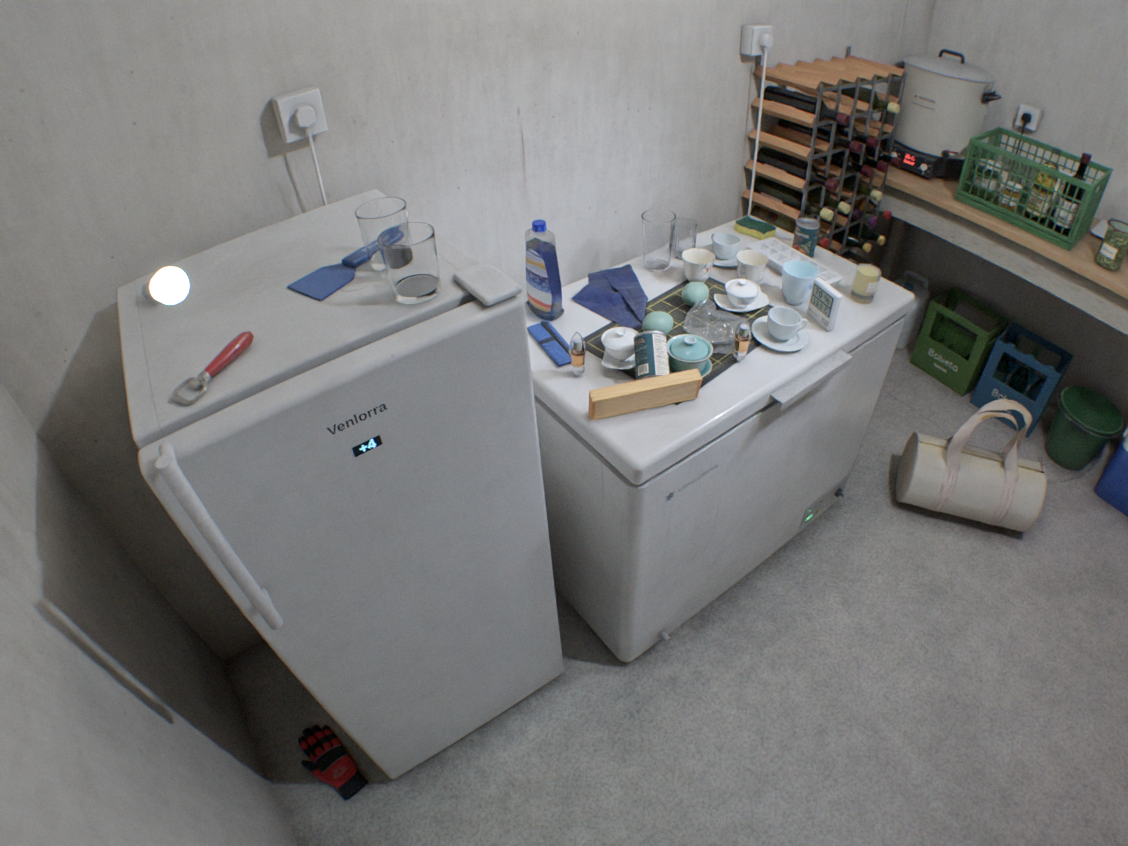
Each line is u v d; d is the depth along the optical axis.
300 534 0.842
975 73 1.854
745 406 1.245
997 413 1.756
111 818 0.649
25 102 0.781
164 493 0.675
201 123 0.988
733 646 1.730
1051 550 1.861
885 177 2.065
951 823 1.272
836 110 1.688
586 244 1.733
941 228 2.071
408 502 0.941
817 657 1.680
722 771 1.461
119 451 1.207
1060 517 1.961
